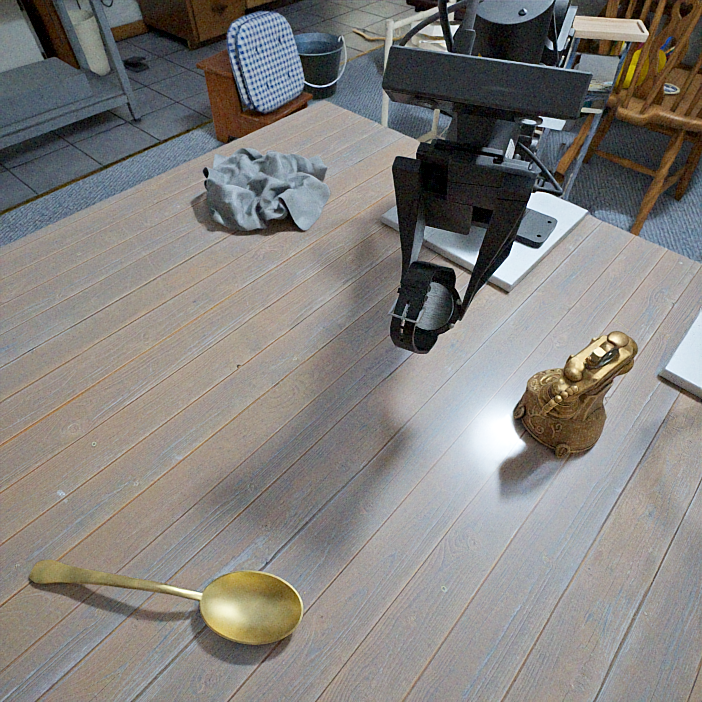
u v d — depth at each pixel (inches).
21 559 15.89
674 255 25.95
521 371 20.91
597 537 16.39
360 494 17.34
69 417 19.37
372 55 115.56
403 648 14.31
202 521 16.71
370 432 18.97
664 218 73.73
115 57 84.09
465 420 19.33
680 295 23.97
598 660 14.12
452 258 25.39
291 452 18.40
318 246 26.36
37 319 22.82
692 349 21.02
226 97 80.11
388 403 19.84
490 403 19.85
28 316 22.94
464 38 11.37
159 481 17.64
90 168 82.58
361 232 27.17
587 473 17.88
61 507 17.01
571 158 70.14
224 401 19.88
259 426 19.13
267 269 25.14
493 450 18.48
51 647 14.30
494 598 15.18
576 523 16.70
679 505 17.11
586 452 18.44
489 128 12.49
